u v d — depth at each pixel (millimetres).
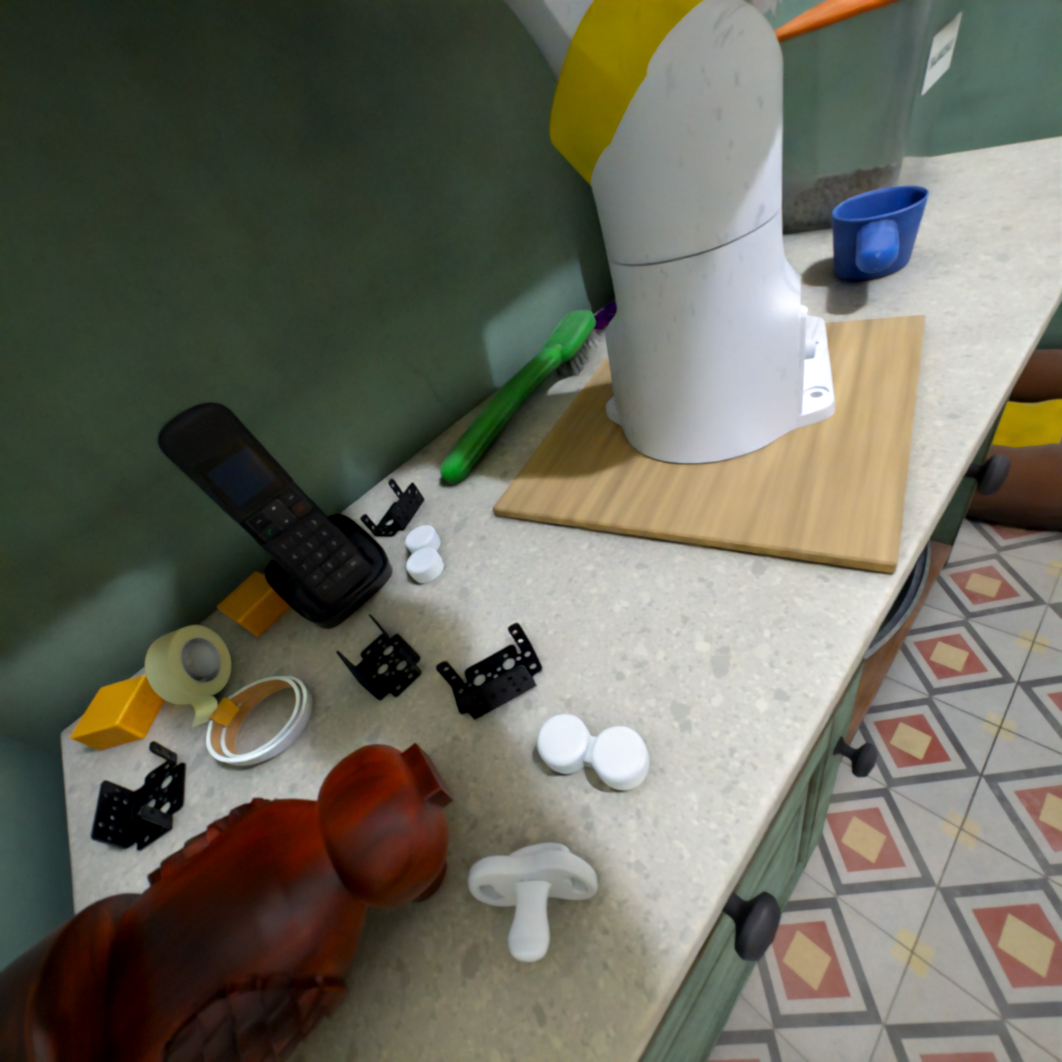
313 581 363
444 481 488
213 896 184
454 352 548
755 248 288
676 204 268
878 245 425
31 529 358
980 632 952
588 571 344
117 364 361
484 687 275
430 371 536
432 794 211
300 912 180
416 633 355
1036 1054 601
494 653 318
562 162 565
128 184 335
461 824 251
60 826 357
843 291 501
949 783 808
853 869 771
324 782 217
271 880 185
